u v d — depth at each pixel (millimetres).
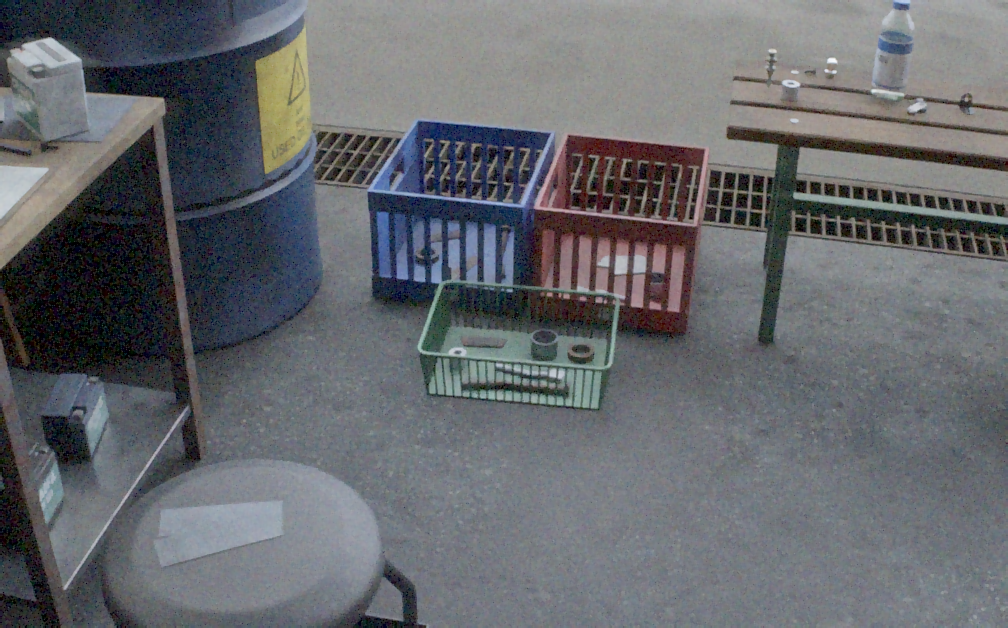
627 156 2678
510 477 2094
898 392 2308
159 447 1958
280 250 2408
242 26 2130
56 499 1814
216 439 2167
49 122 1656
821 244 2783
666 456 2145
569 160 2713
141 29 2040
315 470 1508
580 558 1931
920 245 3104
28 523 1576
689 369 2365
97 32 2035
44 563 1615
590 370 2192
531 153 2723
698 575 1901
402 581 1567
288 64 2270
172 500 1438
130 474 1900
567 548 1950
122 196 2200
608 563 1922
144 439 1973
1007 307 2569
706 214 3185
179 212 2230
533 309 2509
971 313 2547
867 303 2574
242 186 2272
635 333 2467
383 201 2449
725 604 1849
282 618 1295
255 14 2143
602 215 2369
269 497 1446
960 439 2188
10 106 1779
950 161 2159
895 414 2251
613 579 1893
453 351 2349
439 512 2018
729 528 1991
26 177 1571
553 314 2433
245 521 1407
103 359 2367
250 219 2316
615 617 1826
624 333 2467
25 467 1544
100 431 1972
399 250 2713
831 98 2337
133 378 2316
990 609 1833
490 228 2805
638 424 2220
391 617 1821
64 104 1659
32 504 1570
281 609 1301
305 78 2375
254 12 2139
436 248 2695
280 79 2256
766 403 2276
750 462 2133
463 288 2517
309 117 2433
